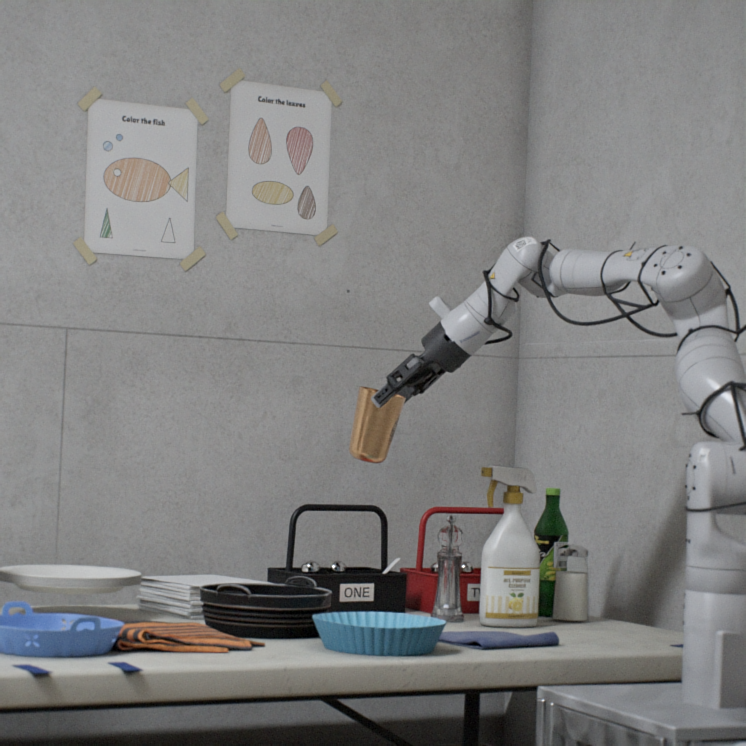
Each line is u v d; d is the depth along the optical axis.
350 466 3.583
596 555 3.520
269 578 3.236
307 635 2.804
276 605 2.764
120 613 3.045
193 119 3.416
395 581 3.239
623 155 3.511
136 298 3.359
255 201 3.480
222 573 3.444
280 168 3.507
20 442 3.248
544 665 2.716
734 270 3.218
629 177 3.491
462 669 2.644
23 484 3.251
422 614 3.238
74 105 3.300
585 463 3.565
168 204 3.391
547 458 3.676
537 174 3.757
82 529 3.306
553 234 3.697
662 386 3.374
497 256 3.756
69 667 2.377
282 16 3.511
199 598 3.006
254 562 3.478
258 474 3.483
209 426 3.432
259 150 3.485
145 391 3.367
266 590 2.962
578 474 3.583
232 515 3.455
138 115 3.361
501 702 3.759
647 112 3.454
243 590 2.764
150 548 3.372
